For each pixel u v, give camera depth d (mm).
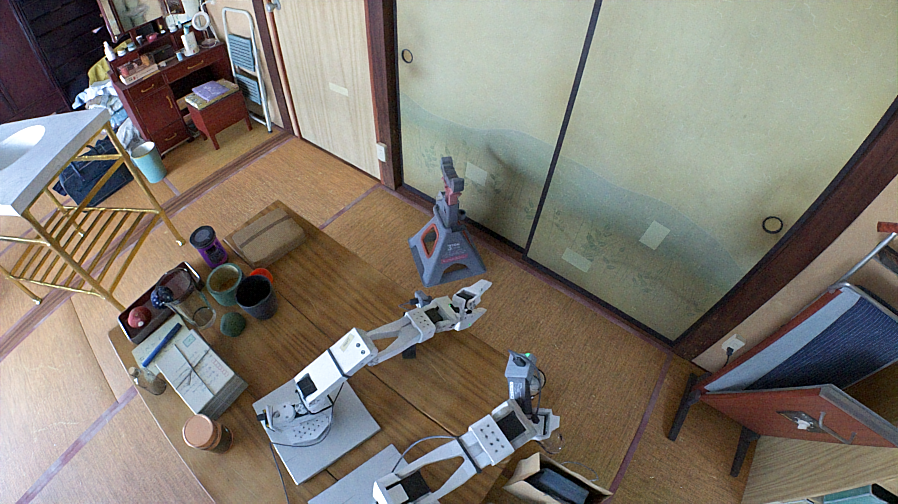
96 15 2070
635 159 1127
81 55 2138
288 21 1664
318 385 536
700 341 1389
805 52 625
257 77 2216
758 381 1058
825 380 857
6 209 748
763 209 937
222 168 2145
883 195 654
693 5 731
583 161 1258
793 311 1035
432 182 1912
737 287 1153
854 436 628
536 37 1087
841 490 695
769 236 970
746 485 1136
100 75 2325
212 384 598
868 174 653
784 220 908
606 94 1046
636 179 1170
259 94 2199
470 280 1724
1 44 1511
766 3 617
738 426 1303
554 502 918
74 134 970
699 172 1011
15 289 1425
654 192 1157
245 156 2233
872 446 668
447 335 781
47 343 1275
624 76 974
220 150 2268
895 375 711
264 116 2516
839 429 678
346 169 2176
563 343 1543
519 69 1204
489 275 1748
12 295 1398
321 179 2109
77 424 1084
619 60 951
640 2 807
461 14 1180
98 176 1799
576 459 1237
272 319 772
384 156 1872
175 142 2225
